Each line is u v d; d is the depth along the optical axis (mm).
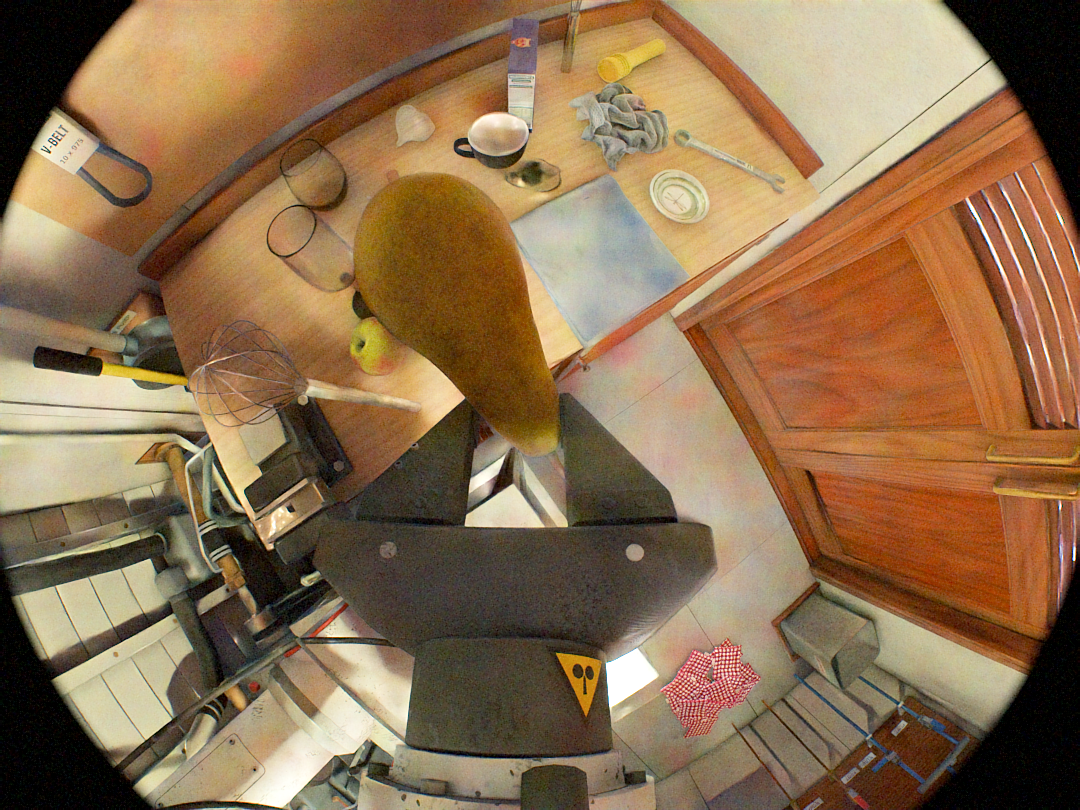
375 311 139
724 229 534
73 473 629
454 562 109
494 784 56
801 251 713
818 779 856
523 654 82
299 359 485
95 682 477
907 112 335
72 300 356
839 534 1240
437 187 127
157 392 724
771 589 1401
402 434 486
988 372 459
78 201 256
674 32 553
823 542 1364
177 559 927
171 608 874
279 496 377
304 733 225
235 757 181
